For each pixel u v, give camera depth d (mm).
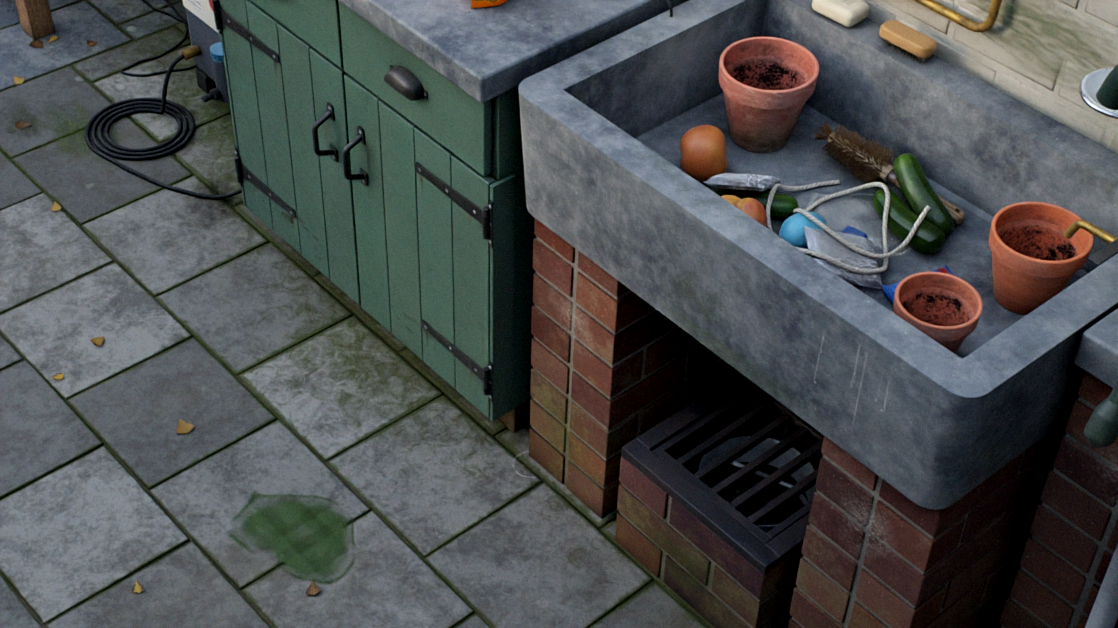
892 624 2502
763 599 2749
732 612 2823
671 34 2697
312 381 3310
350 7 2772
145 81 4044
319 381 3310
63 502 3067
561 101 2554
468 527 3044
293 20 3005
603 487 3011
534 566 2980
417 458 3164
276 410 3250
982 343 2426
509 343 3002
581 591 2942
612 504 3060
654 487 2829
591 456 2986
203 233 3635
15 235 3614
